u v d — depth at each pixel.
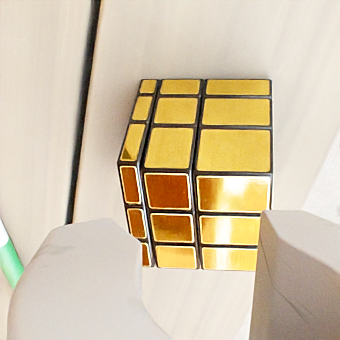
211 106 0.238
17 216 0.330
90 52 0.276
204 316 0.373
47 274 0.116
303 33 0.236
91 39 0.269
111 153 0.291
